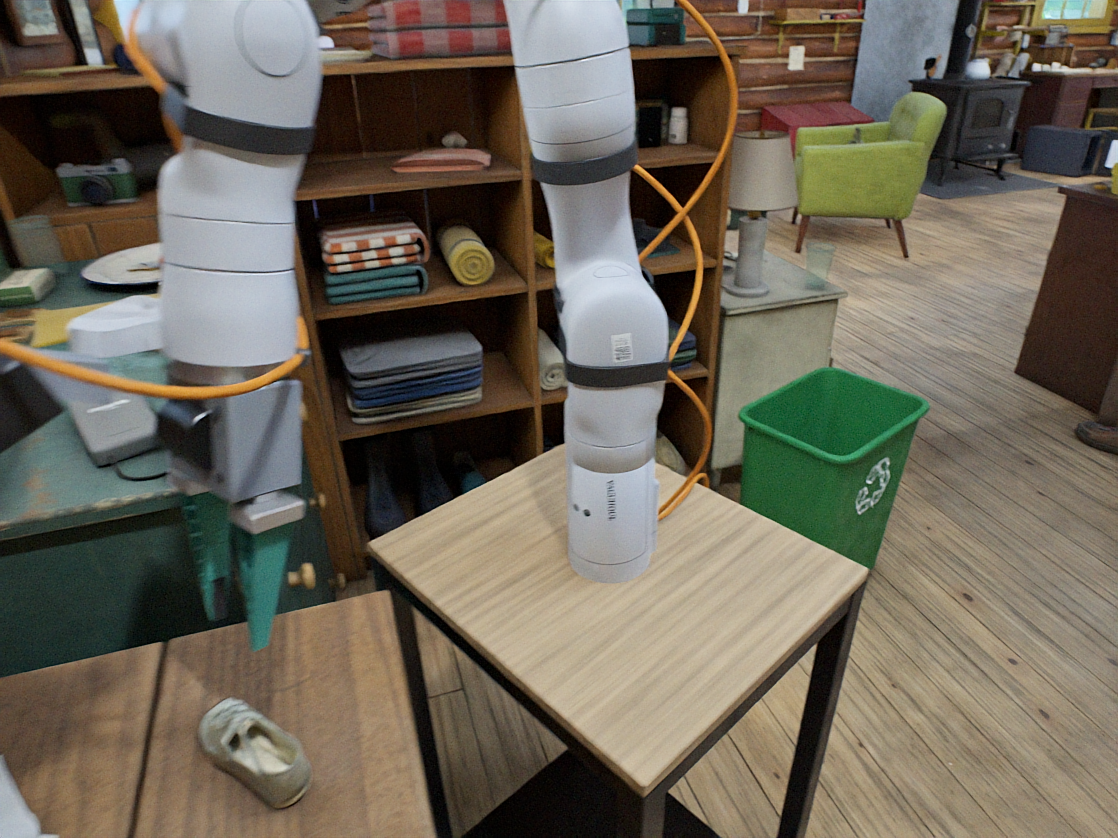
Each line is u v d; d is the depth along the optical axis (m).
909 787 1.410
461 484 2.122
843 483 1.576
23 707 0.575
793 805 0.993
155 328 0.408
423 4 1.412
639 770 0.595
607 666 0.690
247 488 0.430
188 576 0.738
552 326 2.129
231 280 0.395
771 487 1.707
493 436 2.298
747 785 1.426
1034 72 6.563
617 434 0.699
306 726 0.556
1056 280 2.707
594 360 0.658
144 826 0.487
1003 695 1.591
